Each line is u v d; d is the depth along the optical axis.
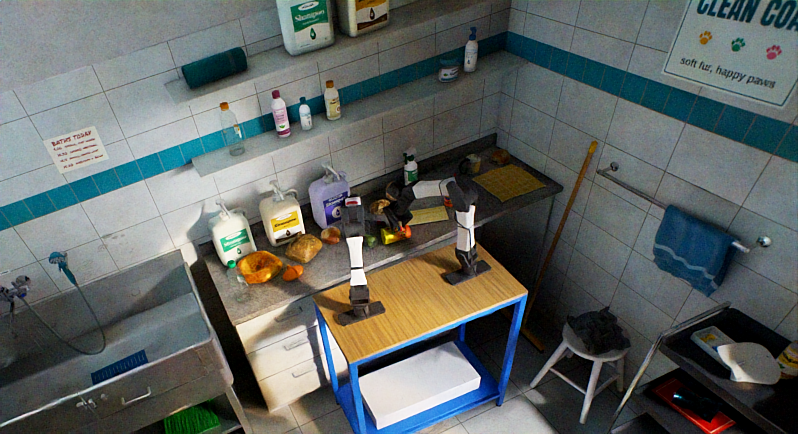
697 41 1.670
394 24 2.004
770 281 1.751
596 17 1.965
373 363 2.877
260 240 2.593
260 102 2.193
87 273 2.418
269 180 2.463
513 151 2.724
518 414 2.640
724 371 1.751
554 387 2.712
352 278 2.026
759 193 1.674
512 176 2.592
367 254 2.371
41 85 1.845
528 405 2.666
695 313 2.067
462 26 2.316
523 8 2.278
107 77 1.908
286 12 1.831
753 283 1.805
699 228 1.812
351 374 2.026
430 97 2.268
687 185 1.886
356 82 2.300
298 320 2.405
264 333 2.375
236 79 1.887
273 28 2.016
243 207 2.507
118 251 2.404
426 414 2.571
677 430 1.920
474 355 2.789
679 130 1.834
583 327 2.349
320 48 1.948
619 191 2.178
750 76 1.574
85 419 2.183
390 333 2.028
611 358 2.270
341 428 2.770
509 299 2.046
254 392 3.045
